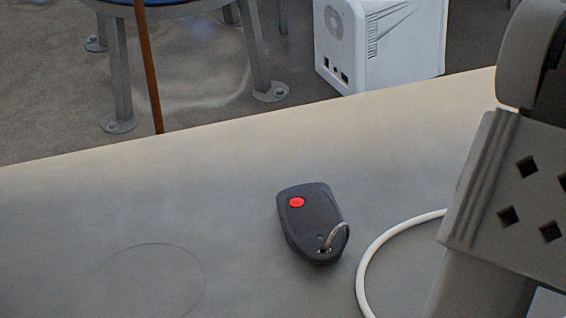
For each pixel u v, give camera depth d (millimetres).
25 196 585
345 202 566
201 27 2472
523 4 188
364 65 2077
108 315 505
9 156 2088
